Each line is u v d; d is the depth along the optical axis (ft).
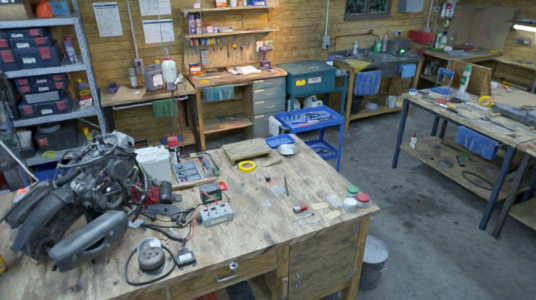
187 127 13.888
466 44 18.305
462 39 18.500
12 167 6.686
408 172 12.532
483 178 10.331
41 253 5.022
